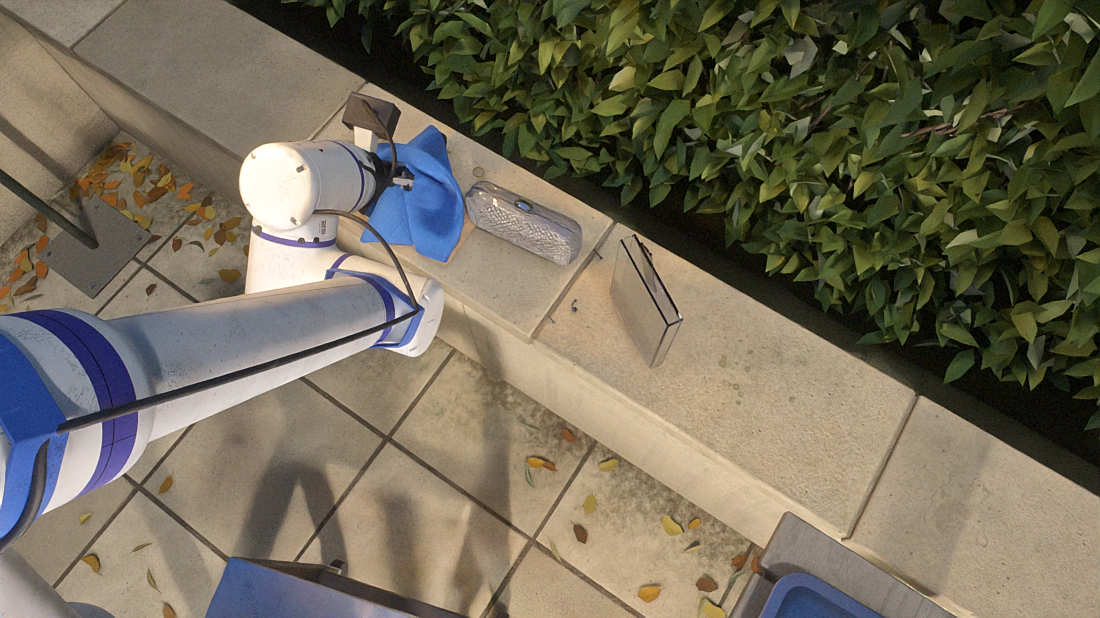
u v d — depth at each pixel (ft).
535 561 4.872
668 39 3.517
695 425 3.384
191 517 5.015
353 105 3.090
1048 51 2.264
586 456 5.141
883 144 3.272
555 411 5.184
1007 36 2.484
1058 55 2.294
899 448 3.329
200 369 1.515
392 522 4.980
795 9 2.956
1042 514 3.203
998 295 4.113
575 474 5.094
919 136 3.242
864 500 3.264
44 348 1.147
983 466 3.290
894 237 3.539
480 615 4.749
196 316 1.605
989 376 4.809
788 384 3.453
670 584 4.796
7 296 5.696
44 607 1.860
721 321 3.583
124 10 4.452
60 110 5.690
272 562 3.640
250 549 4.926
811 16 3.322
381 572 4.855
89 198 6.013
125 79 4.241
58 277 5.754
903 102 3.031
